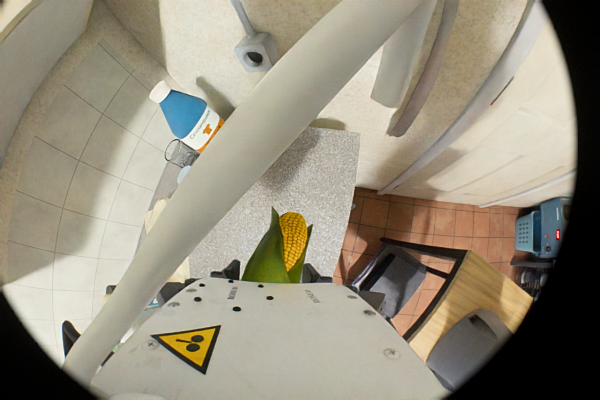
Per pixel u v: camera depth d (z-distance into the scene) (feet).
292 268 0.419
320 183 1.103
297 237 0.502
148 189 1.572
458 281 0.488
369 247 2.866
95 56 0.836
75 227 0.767
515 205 1.165
